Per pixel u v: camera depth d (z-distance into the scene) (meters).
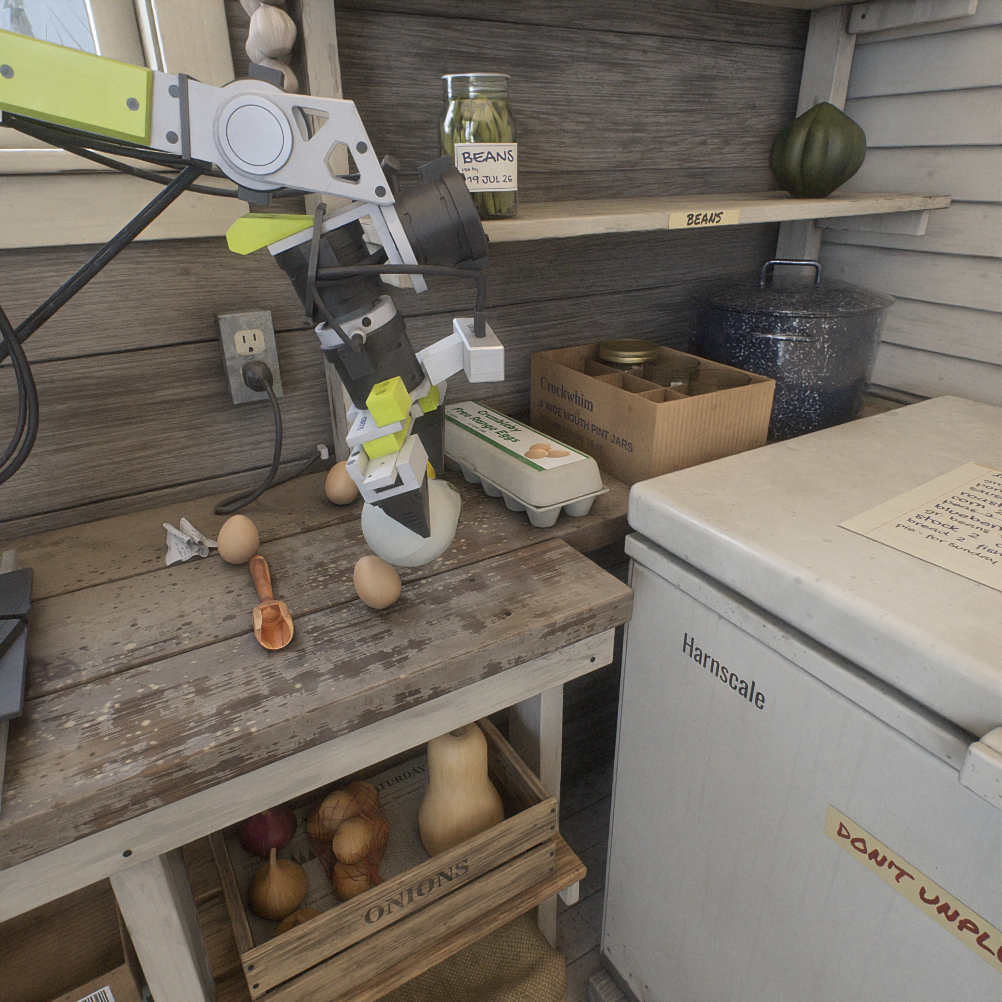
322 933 0.734
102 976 0.756
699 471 0.814
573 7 0.959
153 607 0.685
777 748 0.692
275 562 0.759
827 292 1.006
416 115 0.906
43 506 0.849
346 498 0.868
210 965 0.822
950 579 0.601
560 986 1.009
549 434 1.072
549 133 1.007
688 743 0.813
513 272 1.059
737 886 0.796
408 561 0.551
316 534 0.815
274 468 0.841
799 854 0.699
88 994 0.753
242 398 0.882
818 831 0.670
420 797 1.022
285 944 0.712
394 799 1.020
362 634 0.642
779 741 0.687
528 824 0.849
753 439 0.945
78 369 0.816
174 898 0.622
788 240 1.253
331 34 0.741
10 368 0.783
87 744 0.524
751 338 0.984
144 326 0.834
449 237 0.467
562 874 0.920
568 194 1.060
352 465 0.465
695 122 1.128
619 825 0.993
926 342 1.159
